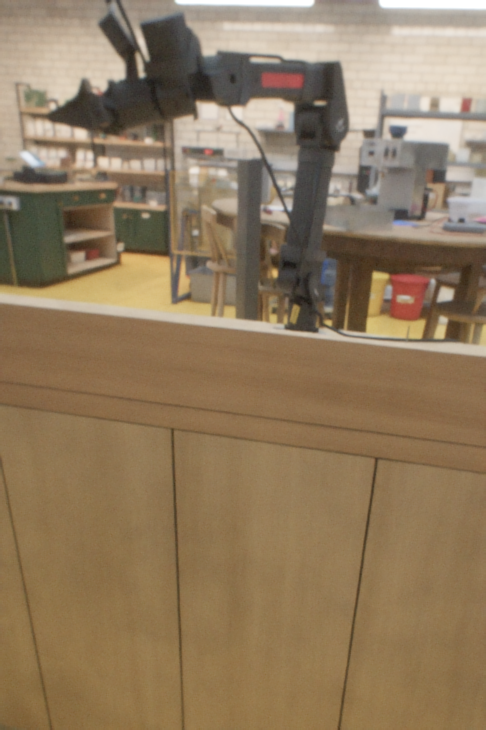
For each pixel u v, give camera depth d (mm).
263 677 1070
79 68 7667
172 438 893
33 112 7847
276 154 7620
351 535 897
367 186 7301
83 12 7380
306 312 1185
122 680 1156
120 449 917
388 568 909
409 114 5060
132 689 1162
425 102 7029
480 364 746
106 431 908
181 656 1102
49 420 922
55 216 5788
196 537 961
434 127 7120
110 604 1071
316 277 1145
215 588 1001
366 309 2672
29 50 7699
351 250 2347
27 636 1158
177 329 810
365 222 2319
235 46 7197
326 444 839
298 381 806
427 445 808
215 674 1093
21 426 938
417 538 875
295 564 943
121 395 875
